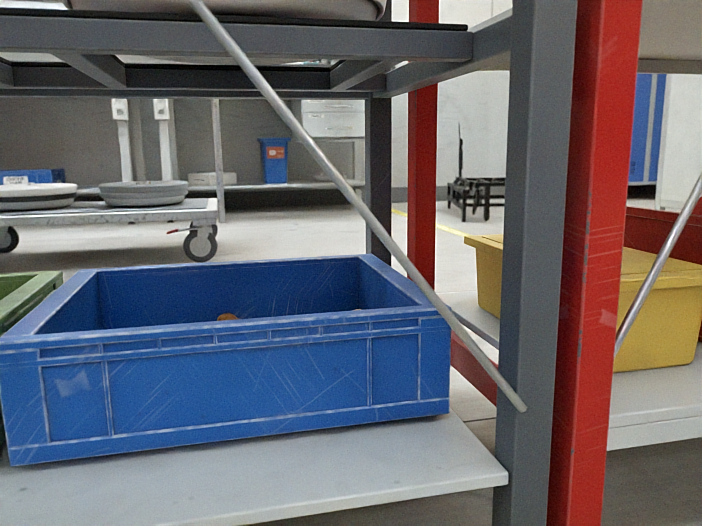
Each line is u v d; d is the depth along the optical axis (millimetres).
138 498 451
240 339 508
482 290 808
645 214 736
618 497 673
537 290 449
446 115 4335
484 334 722
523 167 433
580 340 467
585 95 442
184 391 505
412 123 838
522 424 469
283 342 514
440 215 3511
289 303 803
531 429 472
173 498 450
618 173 446
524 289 446
